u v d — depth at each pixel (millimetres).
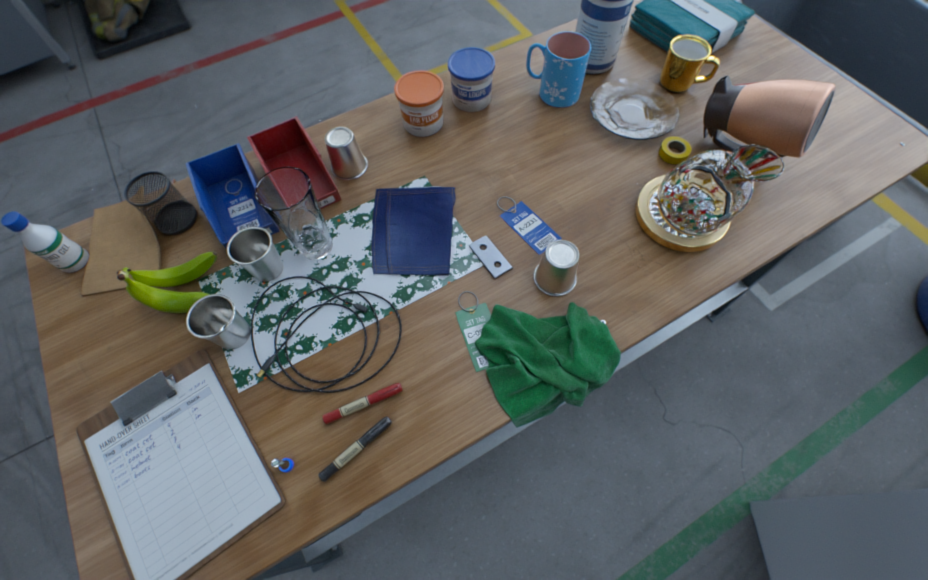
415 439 711
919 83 1531
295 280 842
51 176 2108
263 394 747
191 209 918
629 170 947
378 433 702
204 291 835
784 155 886
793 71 1076
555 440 1536
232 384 756
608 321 795
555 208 906
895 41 1535
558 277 772
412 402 737
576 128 1004
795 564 1230
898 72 1567
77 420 732
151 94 2348
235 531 652
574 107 1033
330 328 797
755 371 1630
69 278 854
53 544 1416
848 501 1047
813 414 1558
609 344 760
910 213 1927
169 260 868
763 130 830
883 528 956
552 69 959
